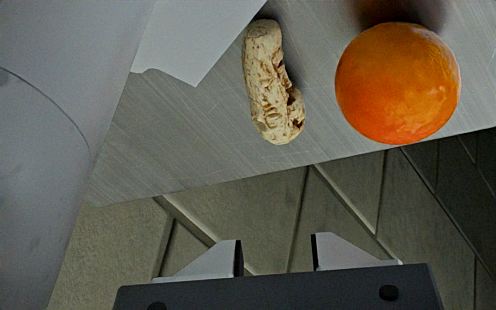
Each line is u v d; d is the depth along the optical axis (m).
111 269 0.626
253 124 0.484
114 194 0.589
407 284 0.238
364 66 0.359
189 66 0.333
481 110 0.434
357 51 0.365
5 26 0.202
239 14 0.302
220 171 0.535
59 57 0.210
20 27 0.204
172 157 0.532
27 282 0.193
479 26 0.383
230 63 0.441
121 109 0.497
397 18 0.389
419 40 0.358
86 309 0.595
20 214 0.194
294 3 0.394
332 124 0.469
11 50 0.200
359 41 0.369
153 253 0.673
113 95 0.236
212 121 0.489
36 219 0.198
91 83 0.220
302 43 0.416
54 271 0.208
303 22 0.403
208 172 0.539
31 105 0.198
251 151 0.508
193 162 0.532
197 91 0.467
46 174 0.201
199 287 0.248
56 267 0.209
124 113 0.500
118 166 0.555
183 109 0.485
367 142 0.477
